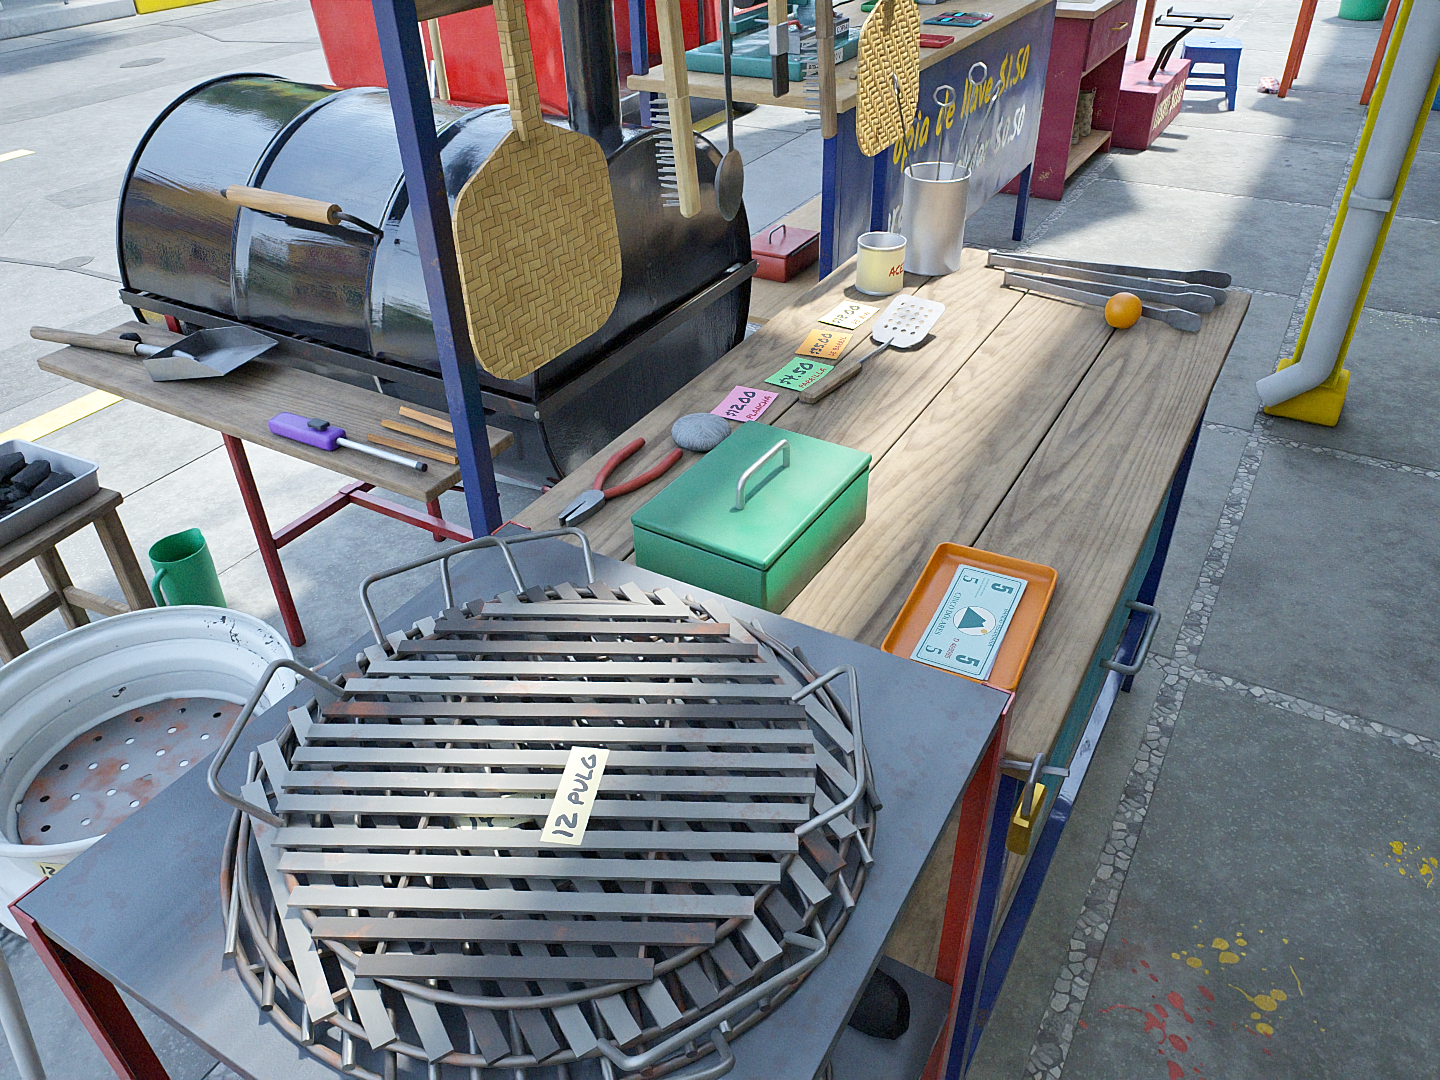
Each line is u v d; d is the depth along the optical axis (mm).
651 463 1254
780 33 1281
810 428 1313
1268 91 5935
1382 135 2434
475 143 1476
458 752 677
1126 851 1757
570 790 648
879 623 1004
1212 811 1818
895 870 631
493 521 1112
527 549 910
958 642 967
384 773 664
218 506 2685
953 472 1221
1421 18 2292
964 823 843
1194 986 1556
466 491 1092
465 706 711
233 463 1978
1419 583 2313
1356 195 2523
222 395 1514
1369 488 2625
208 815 679
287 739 710
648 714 700
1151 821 1803
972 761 700
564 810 635
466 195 910
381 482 1325
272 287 1570
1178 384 1385
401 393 1531
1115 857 1748
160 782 1094
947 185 1629
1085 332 1522
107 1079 1481
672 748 716
